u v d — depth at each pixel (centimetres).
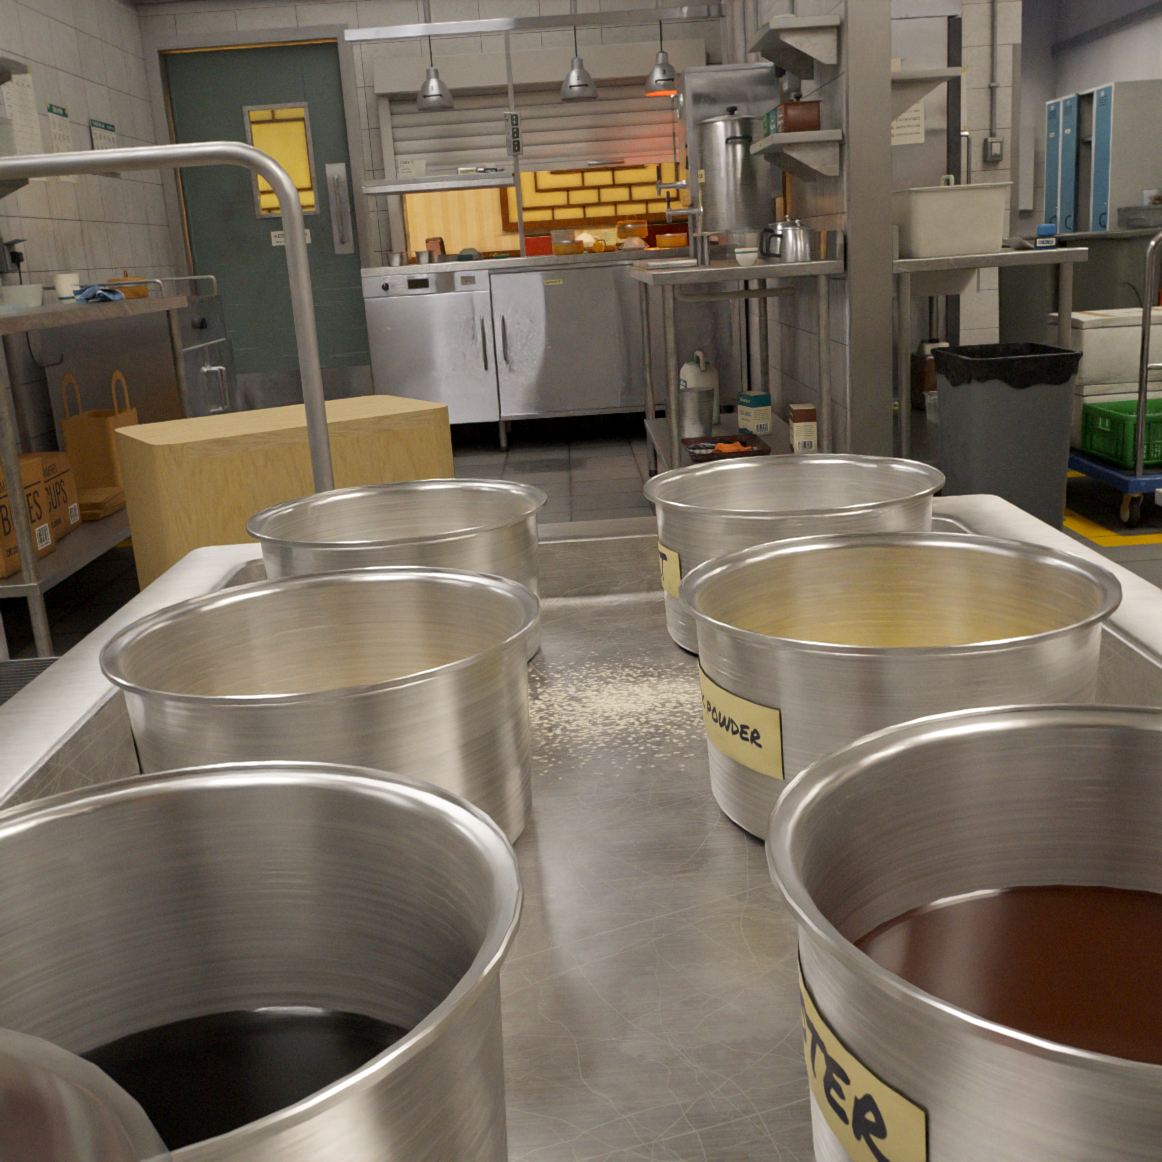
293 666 45.4
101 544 346.3
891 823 27.7
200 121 629.5
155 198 620.6
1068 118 908.4
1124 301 482.3
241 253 646.1
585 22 576.2
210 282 649.5
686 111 450.2
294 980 28.9
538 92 619.8
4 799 37.0
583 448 608.0
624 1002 30.7
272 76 624.8
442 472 322.3
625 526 66.8
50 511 349.1
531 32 616.8
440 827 25.6
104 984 28.0
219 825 28.2
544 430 665.9
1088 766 28.3
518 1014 30.6
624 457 574.3
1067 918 27.8
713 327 593.3
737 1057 28.4
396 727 34.3
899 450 393.2
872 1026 20.0
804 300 453.1
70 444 411.9
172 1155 15.8
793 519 51.2
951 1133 19.0
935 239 378.8
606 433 651.7
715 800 41.5
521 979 32.0
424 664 45.7
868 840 27.2
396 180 579.8
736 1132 26.0
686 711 49.5
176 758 35.0
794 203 459.4
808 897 21.5
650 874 36.9
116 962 28.0
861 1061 20.5
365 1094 18.0
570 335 594.6
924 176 513.6
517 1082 28.0
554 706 51.0
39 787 38.9
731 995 30.7
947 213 376.7
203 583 60.7
